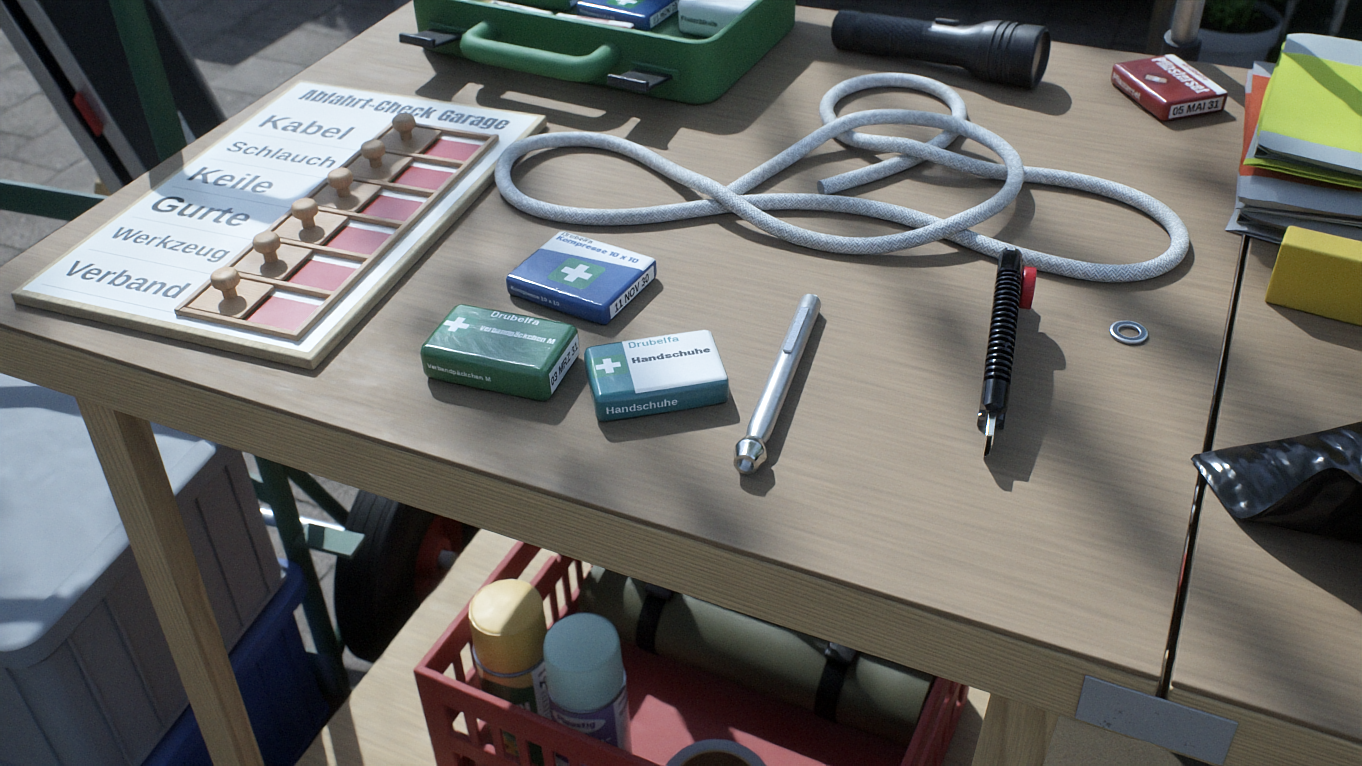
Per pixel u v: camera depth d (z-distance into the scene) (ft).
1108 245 2.490
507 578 3.731
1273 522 1.837
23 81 9.226
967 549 1.858
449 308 2.394
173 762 3.688
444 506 2.132
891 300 2.367
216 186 2.742
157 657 3.615
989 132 2.744
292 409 2.169
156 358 2.299
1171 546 1.850
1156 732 1.722
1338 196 2.390
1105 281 2.380
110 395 2.384
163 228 2.609
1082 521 1.896
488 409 2.152
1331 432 1.996
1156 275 2.382
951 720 3.769
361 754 3.859
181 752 3.718
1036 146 2.819
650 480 1.999
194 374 2.257
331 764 3.834
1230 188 2.647
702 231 2.582
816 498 1.954
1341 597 1.763
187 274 2.468
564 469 2.026
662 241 2.557
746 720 3.883
